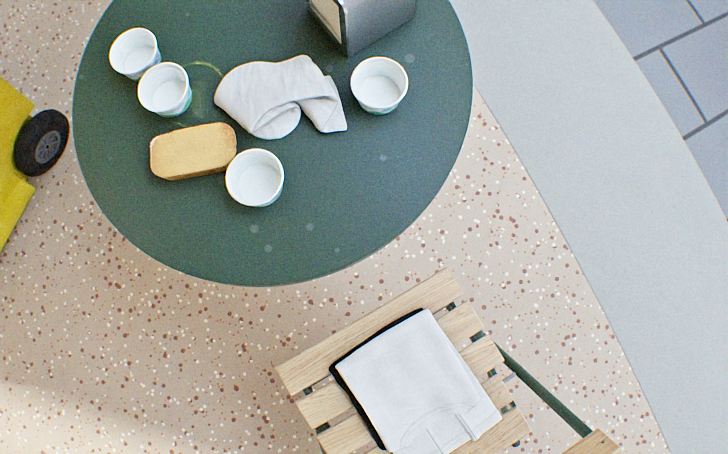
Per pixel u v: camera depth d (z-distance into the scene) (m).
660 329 1.460
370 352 0.993
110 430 1.422
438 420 0.988
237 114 0.780
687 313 1.466
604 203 1.523
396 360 0.995
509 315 1.473
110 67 0.827
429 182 0.790
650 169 1.540
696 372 1.436
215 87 0.818
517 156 1.548
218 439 1.420
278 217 0.783
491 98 1.577
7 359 1.454
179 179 0.794
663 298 1.475
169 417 1.430
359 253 0.774
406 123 0.805
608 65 1.597
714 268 1.488
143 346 1.463
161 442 1.417
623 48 1.608
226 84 0.793
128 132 0.807
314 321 1.474
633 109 1.573
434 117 0.807
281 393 1.442
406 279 1.492
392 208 0.784
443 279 1.038
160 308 1.481
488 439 0.986
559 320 1.469
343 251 0.775
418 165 0.795
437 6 0.839
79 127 0.810
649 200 1.524
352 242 0.777
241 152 0.800
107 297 1.486
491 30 1.616
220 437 1.421
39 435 1.415
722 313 1.464
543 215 1.519
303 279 0.771
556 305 1.476
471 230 1.513
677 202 1.523
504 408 1.260
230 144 0.768
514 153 1.549
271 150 0.800
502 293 1.483
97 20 1.638
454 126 0.804
